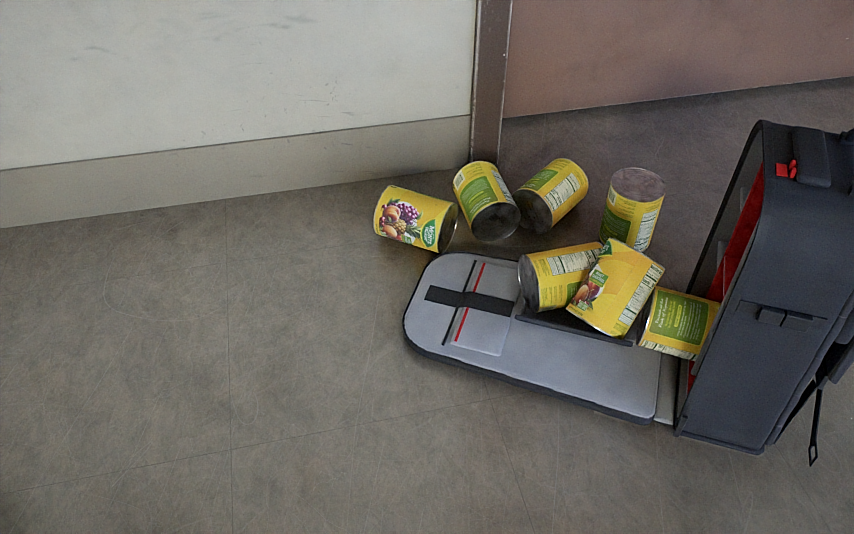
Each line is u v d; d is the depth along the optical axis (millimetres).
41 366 867
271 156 1068
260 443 796
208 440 797
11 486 754
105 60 913
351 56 990
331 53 980
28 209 1033
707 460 790
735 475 778
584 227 1068
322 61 985
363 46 984
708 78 1301
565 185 1034
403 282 979
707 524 737
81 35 884
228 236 1040
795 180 628
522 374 845
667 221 1081
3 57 881
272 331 912
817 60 1332
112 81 935
